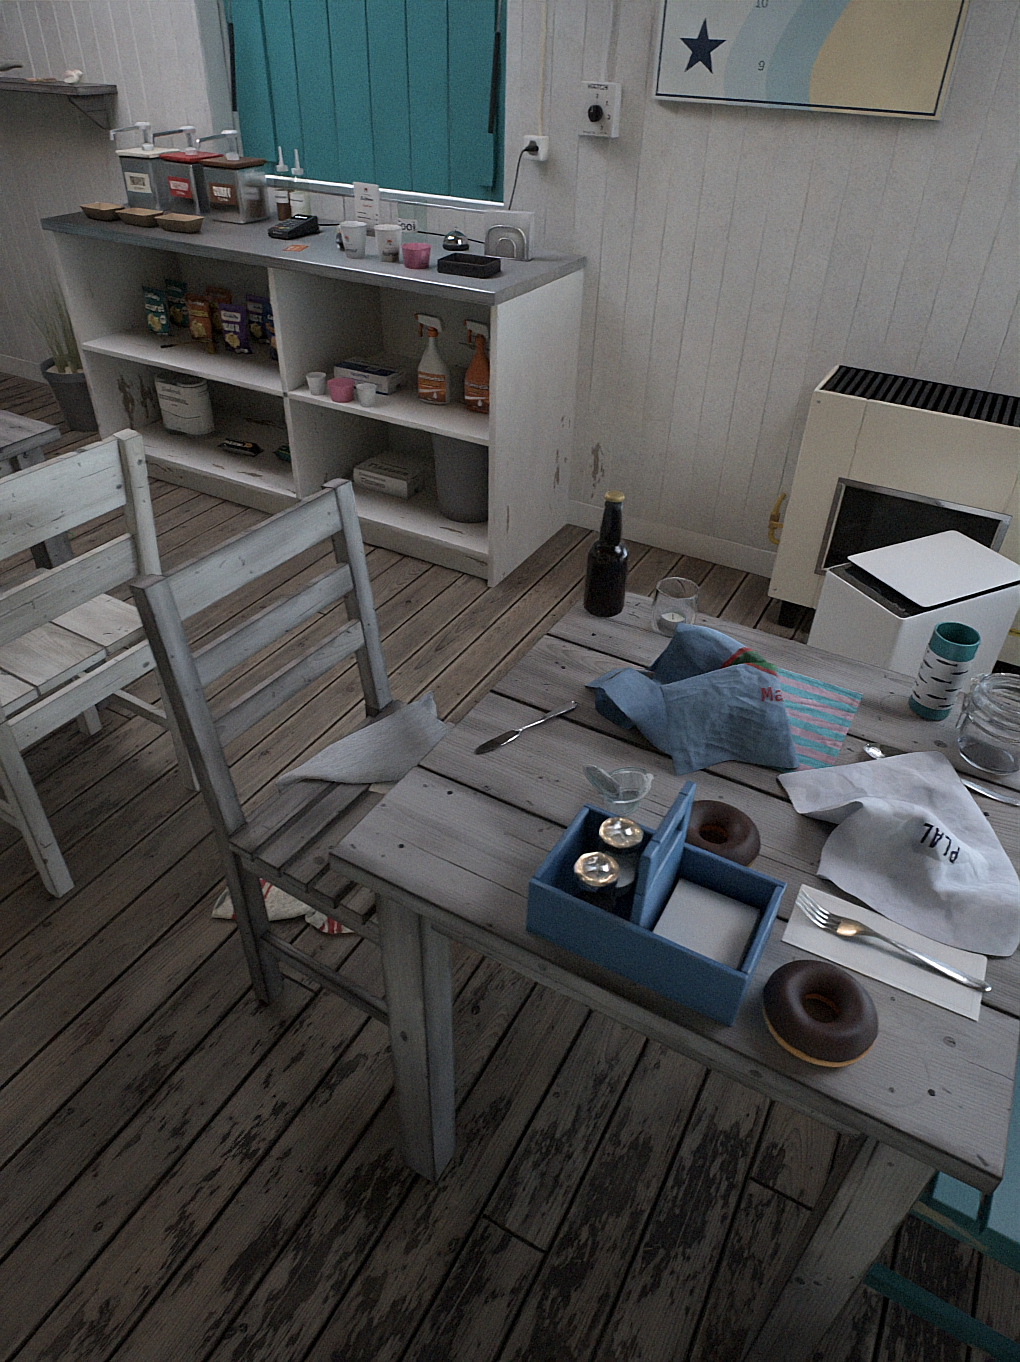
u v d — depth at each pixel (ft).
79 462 5.028
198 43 9.916
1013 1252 3.183
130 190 10.368
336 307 9.823
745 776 3.636
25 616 5.165
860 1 6.886
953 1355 4.132
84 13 10.424
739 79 7.548
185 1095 5.038
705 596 9.580
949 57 6.803
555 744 3.766
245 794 6.984
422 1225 4.533
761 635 4.476
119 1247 4.406
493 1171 4.758
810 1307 3.429
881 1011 2.779
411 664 8.435
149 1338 4.102
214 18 9.965
